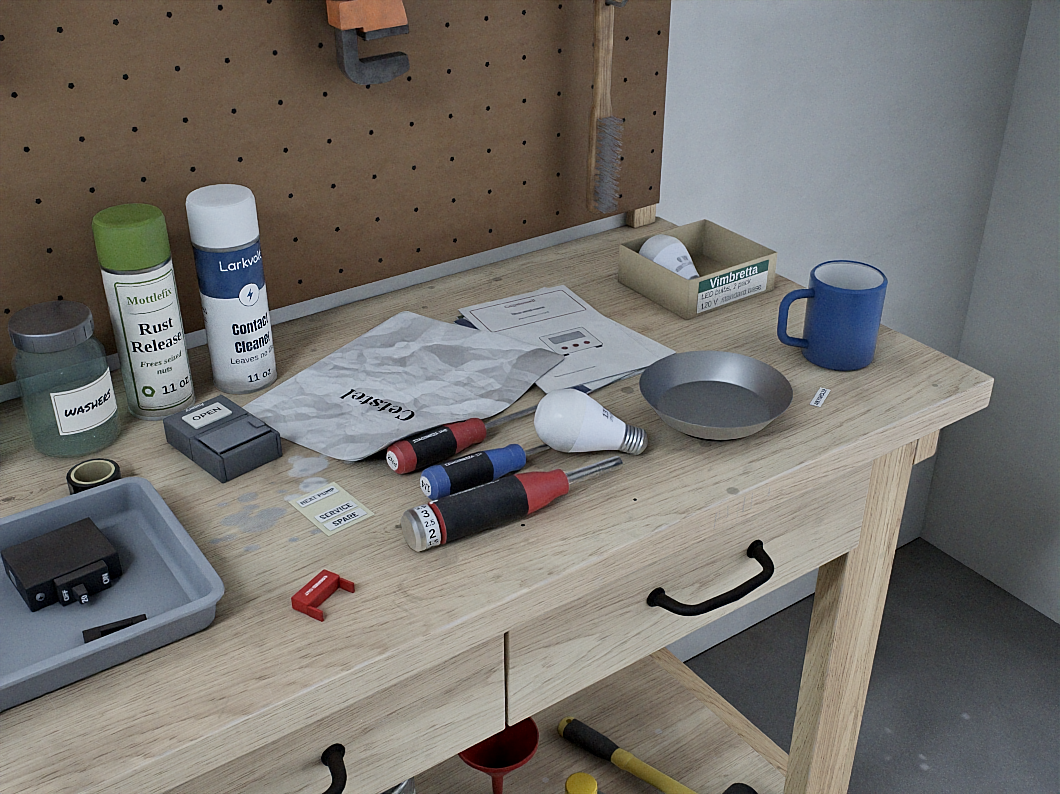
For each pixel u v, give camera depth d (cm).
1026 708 206.0
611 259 150.7
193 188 120.4
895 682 211.5
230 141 120.6
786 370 126.1
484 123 137.5
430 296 141.5
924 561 240.9
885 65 177.9
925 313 213.1
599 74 137.7
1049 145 197.1
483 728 104.9
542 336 131.4
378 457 111.8
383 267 137.9
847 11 168.3
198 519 103.4
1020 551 227.2
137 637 87.1
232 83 118.1
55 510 99.4
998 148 204.3
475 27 131.4
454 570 97.4
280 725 85.8
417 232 138.6
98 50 109.4
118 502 102.4
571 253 152.4
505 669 104.0
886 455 128.4
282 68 120.4
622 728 177.1
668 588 112.2
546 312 136.5
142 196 117.7
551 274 146.9
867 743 199.2
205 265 114.8
